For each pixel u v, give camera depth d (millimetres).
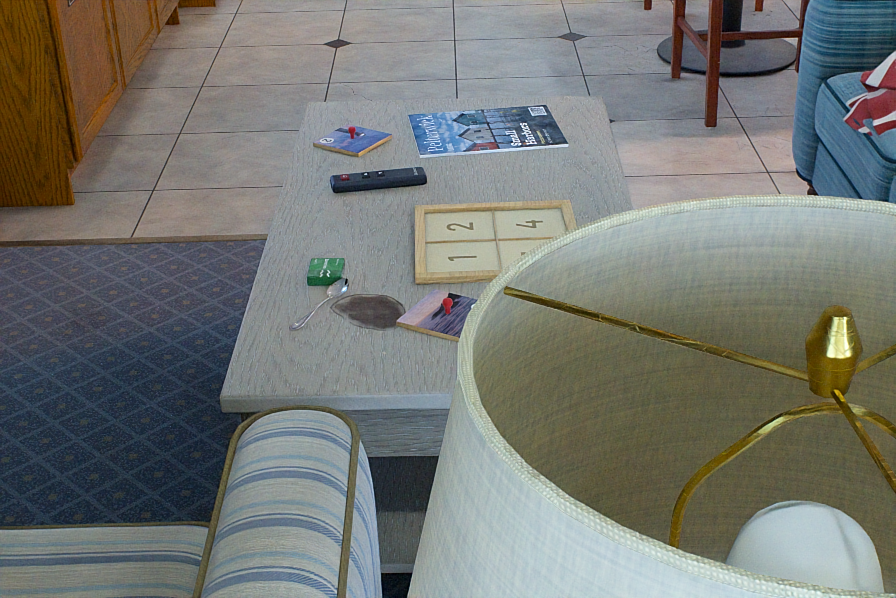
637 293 526
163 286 2928
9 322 2802
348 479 1309
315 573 1157
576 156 2360
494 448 367
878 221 502
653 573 328
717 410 582
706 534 639
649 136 3635
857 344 400
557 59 4242
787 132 3634
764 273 530
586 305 515
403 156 2382
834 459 591
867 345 542
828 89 2715
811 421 580
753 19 4566
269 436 1340
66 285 2945
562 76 4095
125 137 3737
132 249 3097
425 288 1932
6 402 2523
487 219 2124
